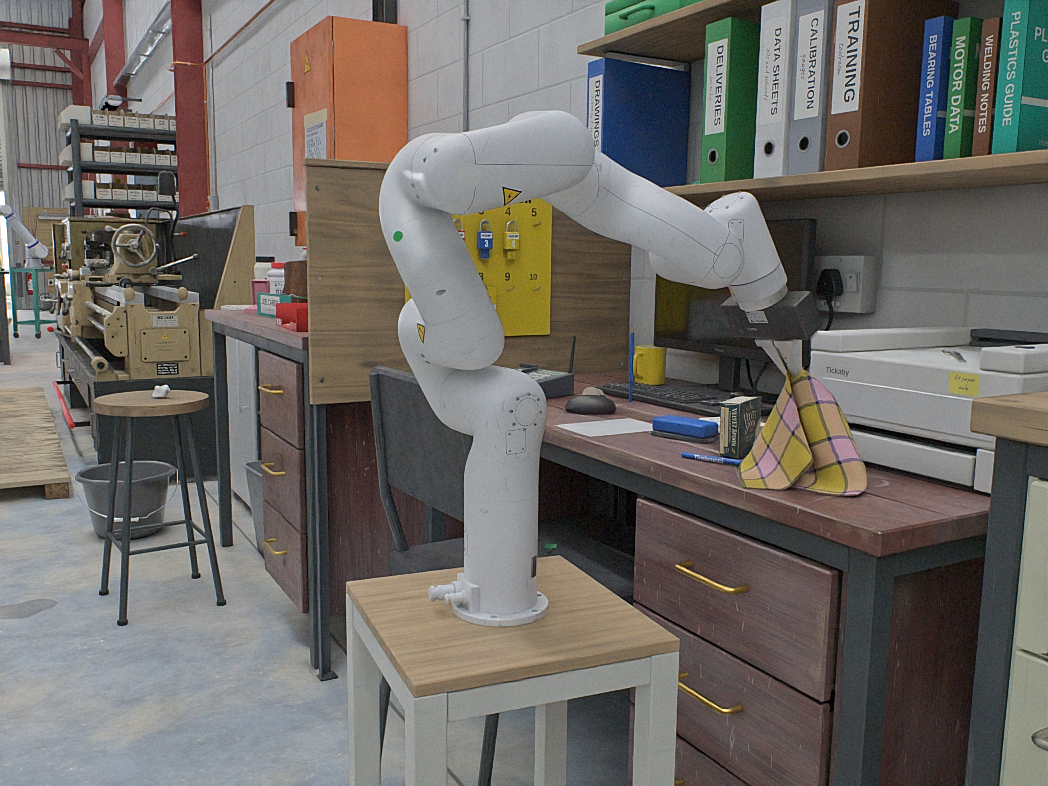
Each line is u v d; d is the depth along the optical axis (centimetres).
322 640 230.9
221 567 312.4
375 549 243.6
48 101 1709.3
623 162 224.8
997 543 105.1
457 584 117.2
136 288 552.6
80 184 767.6
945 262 175.1
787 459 127.5
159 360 417.5
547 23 293.7
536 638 109.9
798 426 126.1
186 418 271.5
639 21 210.9
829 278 190.7
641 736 112.4
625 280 258.8
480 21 333.2
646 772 111.7
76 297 533.6
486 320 107.7
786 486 126.2
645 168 229.2
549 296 246.7
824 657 116.8
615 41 213.2
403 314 115.2
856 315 194.2
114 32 1184.5
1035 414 98.3
